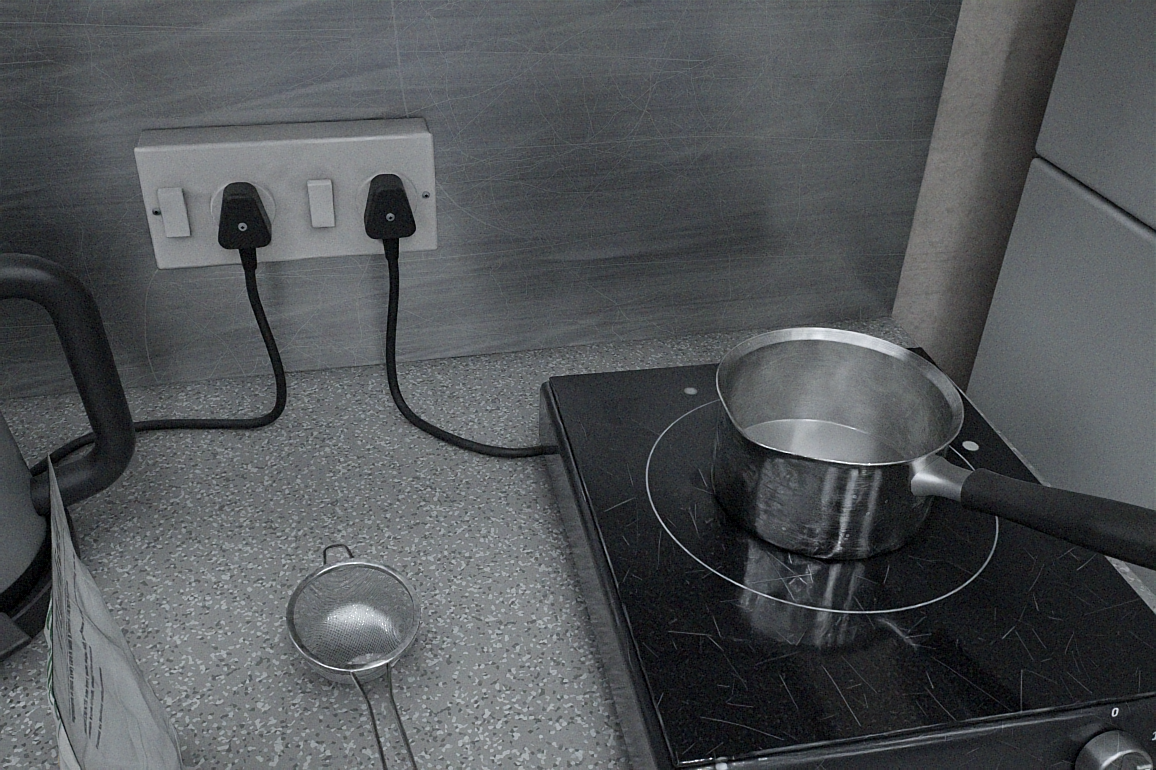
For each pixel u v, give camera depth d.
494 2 0.729
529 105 0.775
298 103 0.736
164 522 0.697
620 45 0.766
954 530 0.620
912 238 0.929
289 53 0.716
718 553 0.596
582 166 0.810
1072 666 0.537
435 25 0.728
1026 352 0.865
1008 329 0.885
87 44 0.684
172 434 0.776
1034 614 0.566
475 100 0.763
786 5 0.779
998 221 0.941
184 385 0.828
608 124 0.797
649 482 0.646
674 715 0.502
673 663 0.529
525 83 0.765
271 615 0.633
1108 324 0.770
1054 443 0.842
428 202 0.756
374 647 0.615
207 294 0.796
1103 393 0.782
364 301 0.829
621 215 0.841
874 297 0.943
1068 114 0.789
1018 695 0.520
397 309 0.771
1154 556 0.481
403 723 0.572
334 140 0.717
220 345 0.821
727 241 0.876
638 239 0.856
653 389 0.730
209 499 0.718
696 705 0.508
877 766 0.500
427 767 0.550
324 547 0.683
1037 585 0.584
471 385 0.843
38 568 0.623
